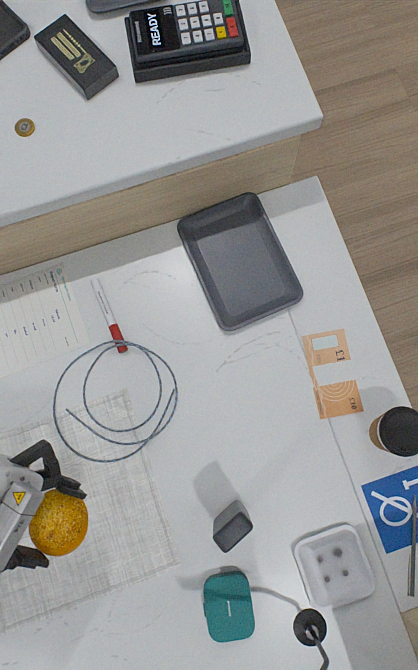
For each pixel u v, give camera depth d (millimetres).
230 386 792
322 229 847
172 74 721
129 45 716
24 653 715
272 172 813
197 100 720
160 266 837
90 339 812
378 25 1805
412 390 1524
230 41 696
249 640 715
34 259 829
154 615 723
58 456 771
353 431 775
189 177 746
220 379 795
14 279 835
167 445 774
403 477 759
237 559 738
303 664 707
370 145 1703
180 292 827
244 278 827
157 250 843
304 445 771
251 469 765
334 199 1662
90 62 713
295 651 711
